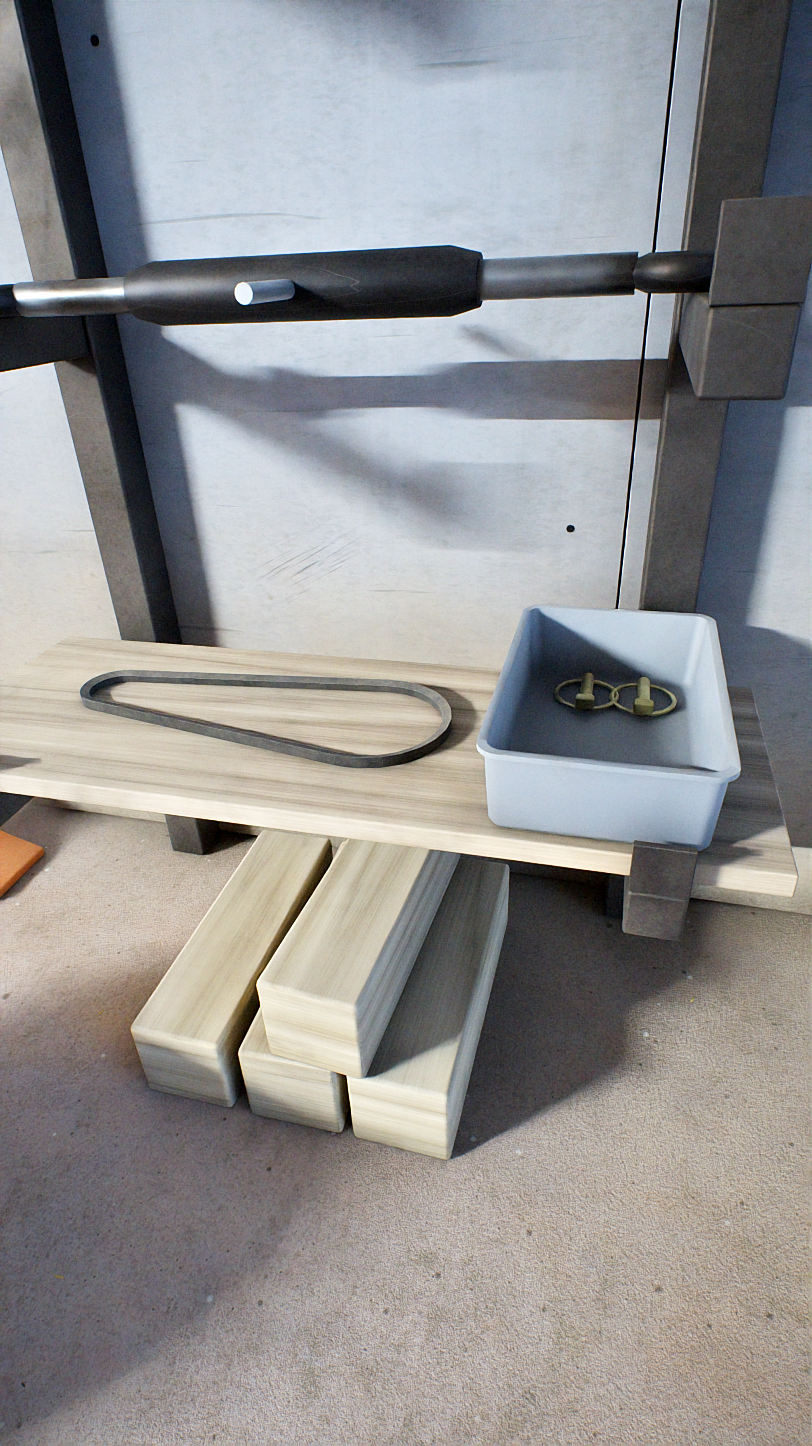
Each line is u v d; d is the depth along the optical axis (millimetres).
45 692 787
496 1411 533
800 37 546
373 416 753
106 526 835
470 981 739
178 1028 707
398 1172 677
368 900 709
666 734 664
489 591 811
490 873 867
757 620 755
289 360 747
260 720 719
